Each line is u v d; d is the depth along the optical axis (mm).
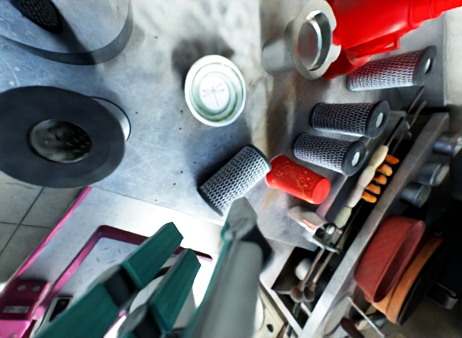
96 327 68
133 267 89
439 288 941
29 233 844
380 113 284
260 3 258
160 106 232
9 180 760
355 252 537
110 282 81
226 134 294
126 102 213
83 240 748
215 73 246
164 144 249
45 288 708
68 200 876
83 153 135
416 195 520
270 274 715
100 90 198
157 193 266
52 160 106
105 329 71
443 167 534
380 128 300
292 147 376
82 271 368
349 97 435
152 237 109
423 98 529
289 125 361
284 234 473
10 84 167
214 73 245
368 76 367
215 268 53
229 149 306
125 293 83
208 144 283
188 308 393
